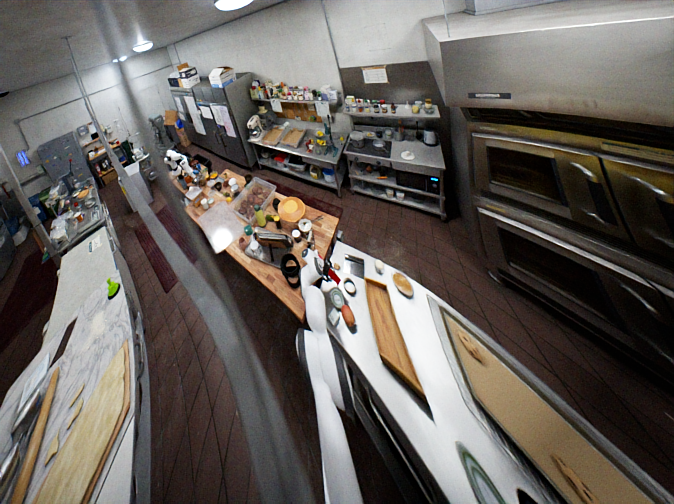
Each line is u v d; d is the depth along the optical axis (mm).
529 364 1216
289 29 3357
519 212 1198
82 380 1127
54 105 4557
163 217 3265
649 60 749
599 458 767
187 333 1618
